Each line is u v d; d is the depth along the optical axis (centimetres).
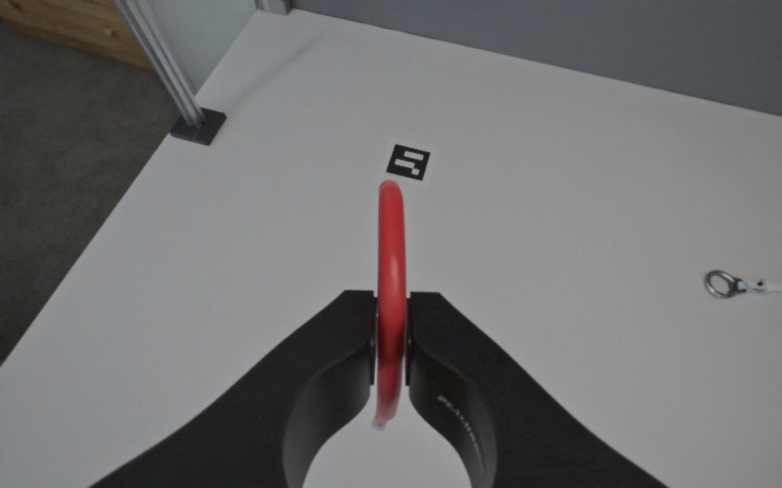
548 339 46.1
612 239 52.7
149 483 5.6
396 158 57.1
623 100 64.9
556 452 6.3
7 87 160.9
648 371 44.9
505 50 68.0
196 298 46.3
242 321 45.3
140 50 155.5
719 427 42.6
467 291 48.3
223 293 46.7
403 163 56.8
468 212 53.5
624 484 5.8
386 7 67.0
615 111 63.7
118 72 167.7
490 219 53.2
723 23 55.6
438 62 66.9
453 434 8.6
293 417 7.0
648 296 49.2
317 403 8.0
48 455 38.4
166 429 39.9
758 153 61.0
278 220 51.5
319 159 56.4
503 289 48.6
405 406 42.0
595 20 59.8
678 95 66.1
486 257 50.5
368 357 9.0
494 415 6.9
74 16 150.7
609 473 6.0
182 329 44.6
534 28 63.3
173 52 129.3
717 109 65.0
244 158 55.8
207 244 49.5
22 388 41.0
